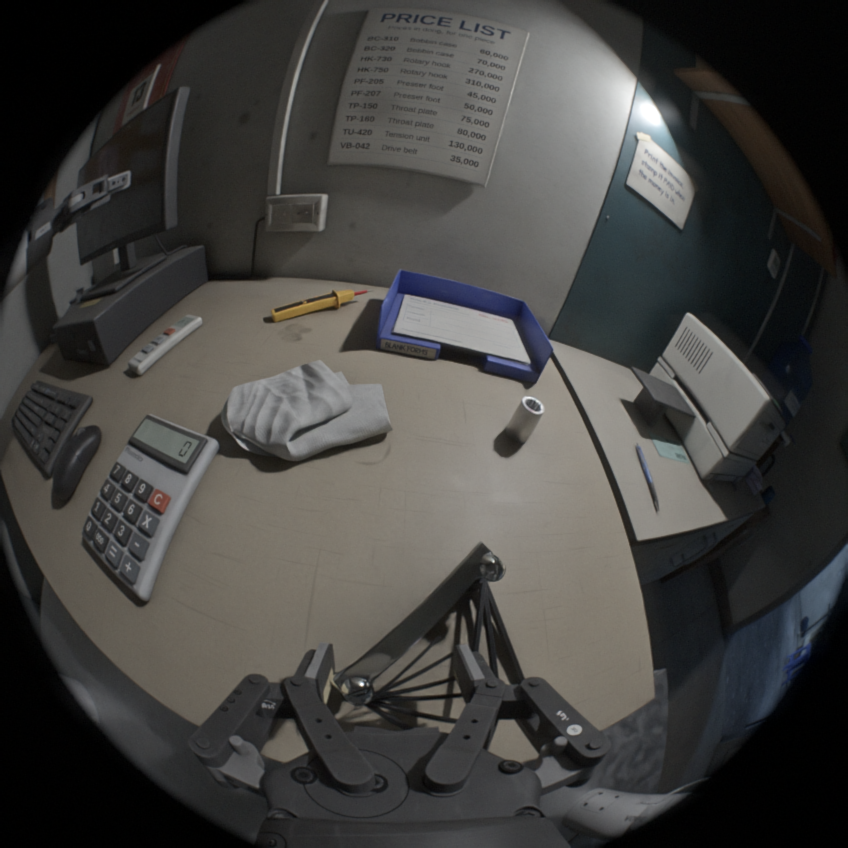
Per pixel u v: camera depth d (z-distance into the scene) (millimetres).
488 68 204
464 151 345
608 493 284
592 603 189
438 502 239
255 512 191
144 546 117
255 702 53
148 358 251
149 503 141
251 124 252
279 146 300
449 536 218
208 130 221
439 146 339
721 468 365
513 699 75
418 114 291
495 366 390
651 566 523
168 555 137
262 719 55
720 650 541
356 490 230
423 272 533
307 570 173
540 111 266
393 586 181
